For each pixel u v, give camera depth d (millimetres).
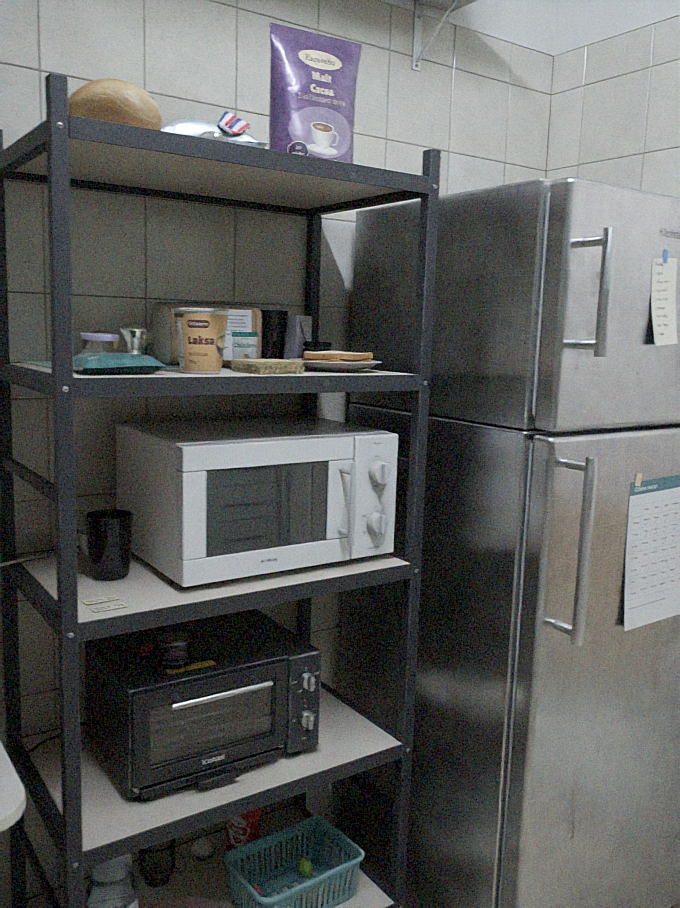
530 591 1466
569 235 1353
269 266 1791
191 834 1891
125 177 1480
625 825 1711
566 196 1346
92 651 1527
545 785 1533
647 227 1464
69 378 1153
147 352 1661
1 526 1512
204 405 1751
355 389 1441
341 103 1476
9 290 1494
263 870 1738
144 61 1574
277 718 1518
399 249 1714
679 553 1669
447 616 1659
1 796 1042
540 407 1420
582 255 1376
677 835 1840
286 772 1519
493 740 1570
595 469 1384
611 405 1479
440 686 1691
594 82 2085
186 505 1327
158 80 1593
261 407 1831
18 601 1587
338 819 2055
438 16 1948
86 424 1611
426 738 1740
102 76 1532
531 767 1502
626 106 2010
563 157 2179
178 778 1426
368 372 1540
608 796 1658
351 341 1945
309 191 1571
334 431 1552
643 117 1973
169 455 1359
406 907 1838
